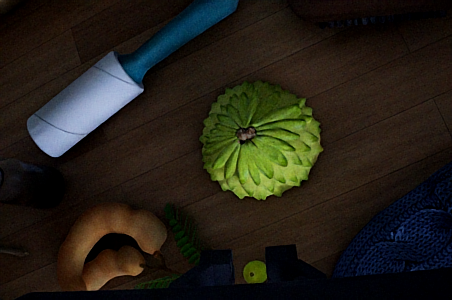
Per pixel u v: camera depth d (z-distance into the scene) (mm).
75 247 485
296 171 456
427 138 446
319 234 458
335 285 219
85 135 513
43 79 556
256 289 222
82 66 545
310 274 243
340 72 474
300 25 490
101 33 545
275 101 459
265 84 472
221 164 455
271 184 455
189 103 507
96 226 485
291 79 485
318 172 466
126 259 475
